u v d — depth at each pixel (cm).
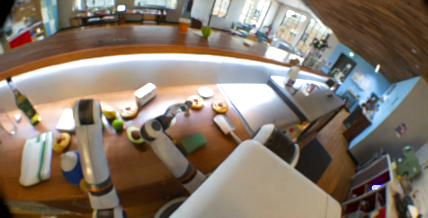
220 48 78.6
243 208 9.2
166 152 39.1
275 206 9.8
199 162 53.9
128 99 64.3
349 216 73.9
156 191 64.4
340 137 275.6
